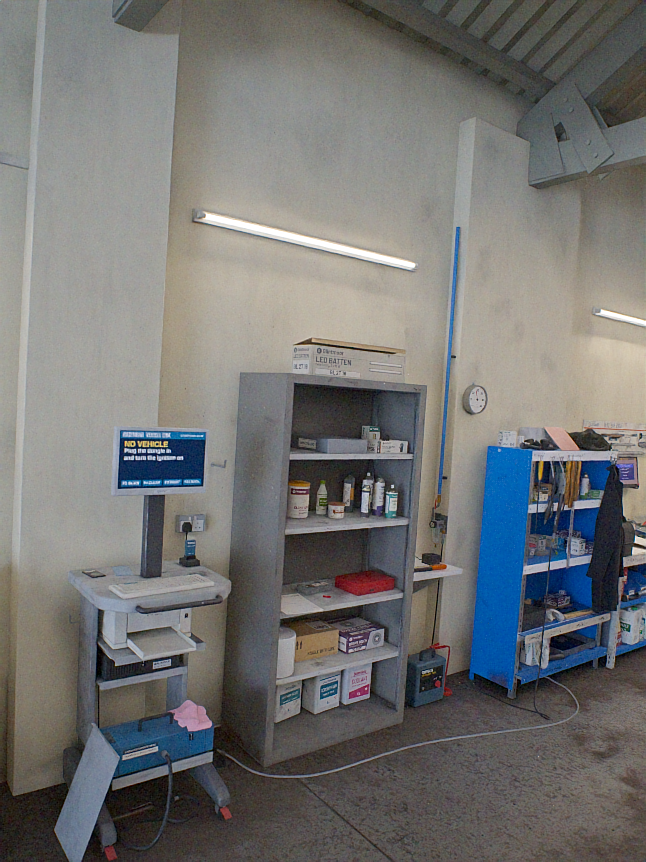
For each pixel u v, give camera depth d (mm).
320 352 3361
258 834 2708
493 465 4317
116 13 2800
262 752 3228
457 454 4364
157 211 3027
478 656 4379
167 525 3324
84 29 2767
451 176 4325
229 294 3430
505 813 2950
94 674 2772
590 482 4835
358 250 3848
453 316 4296
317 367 3357
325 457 3331
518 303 4622
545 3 4004
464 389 4356
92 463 2941
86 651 2799
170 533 3337
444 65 4214
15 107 2756
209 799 2927
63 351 2828
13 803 2790
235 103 3363
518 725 3810
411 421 3768
